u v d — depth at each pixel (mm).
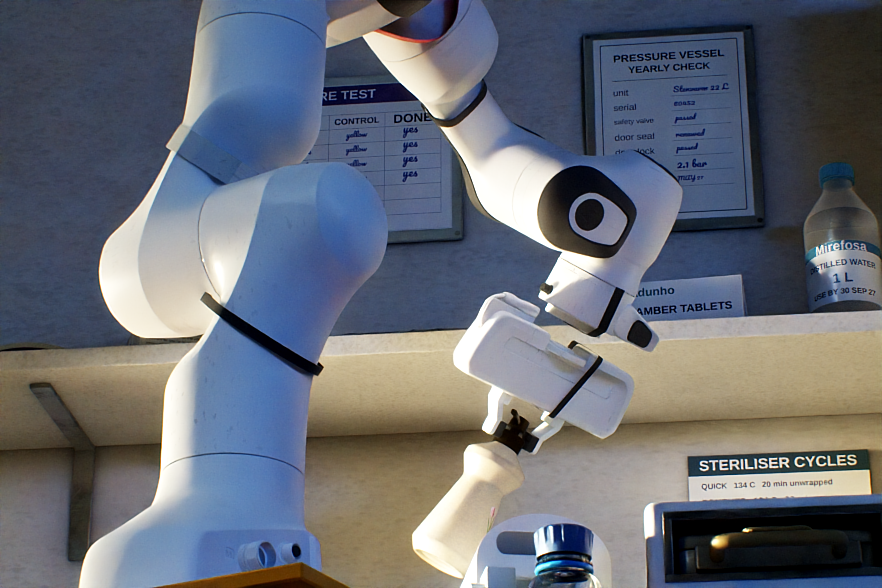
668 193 2358
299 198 1784
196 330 1874
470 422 2777
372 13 2025
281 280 1779
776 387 2676
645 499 2743
